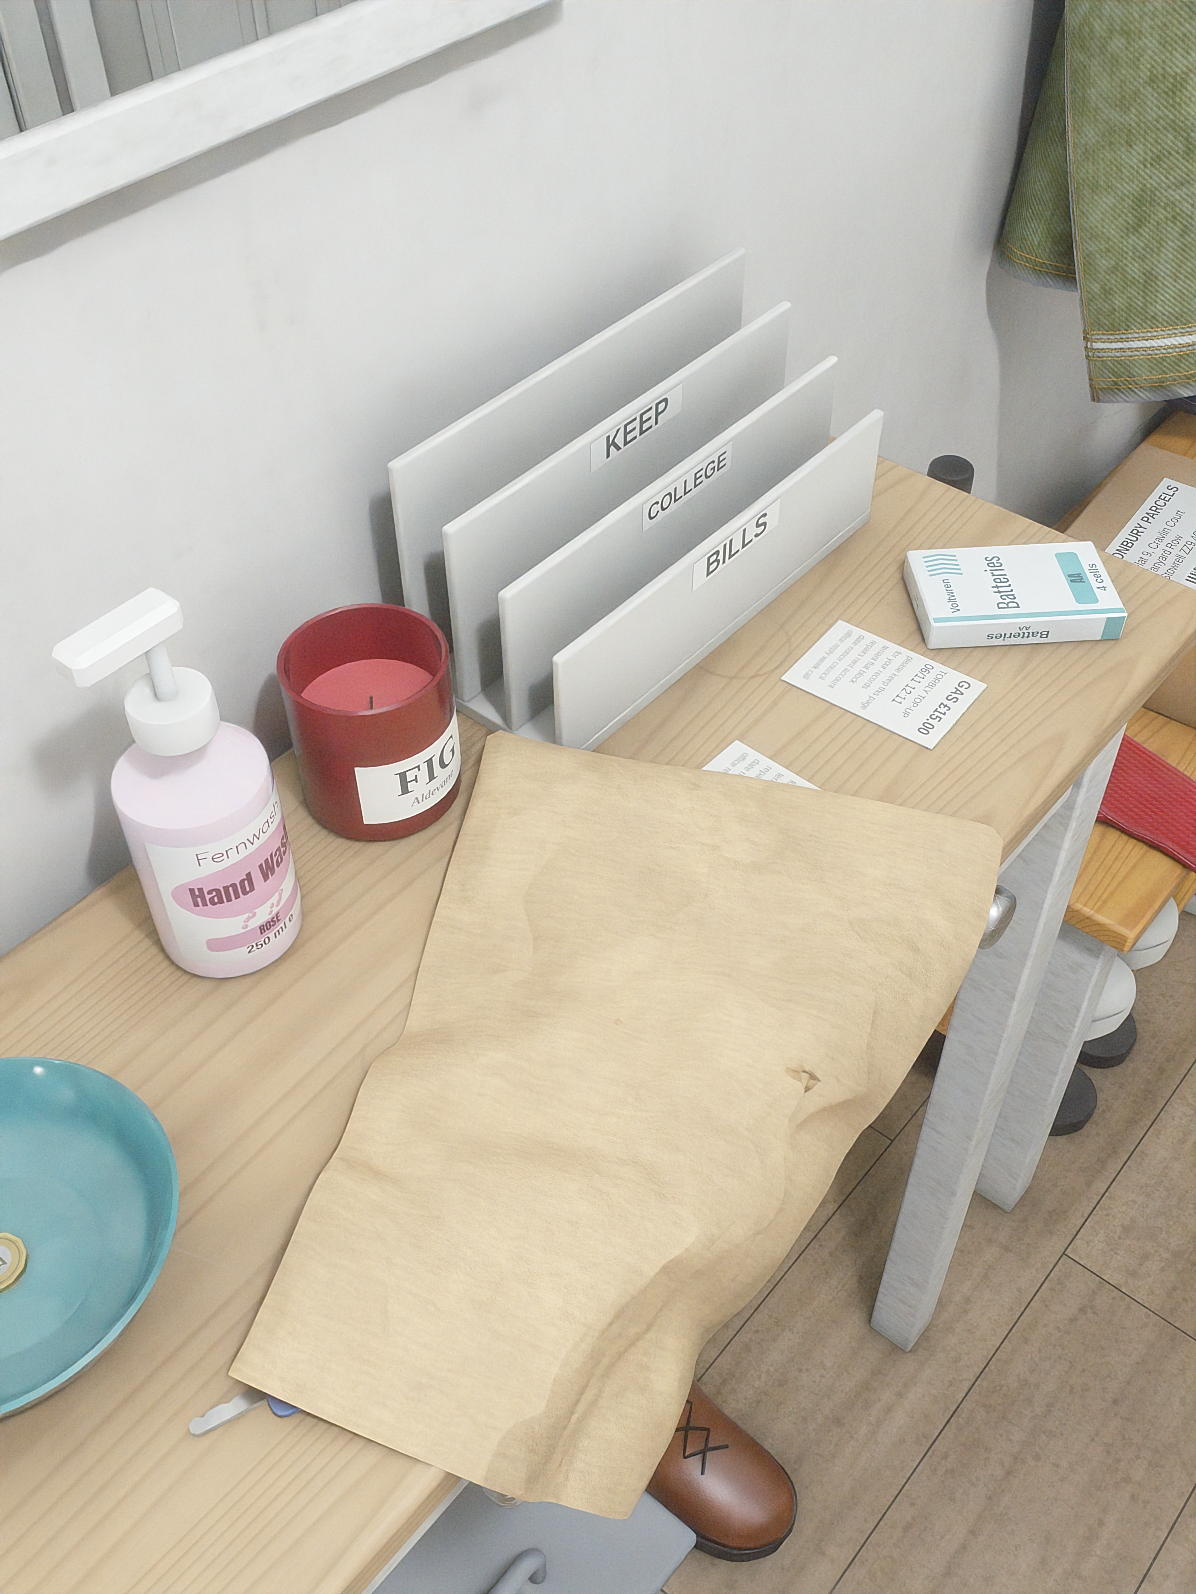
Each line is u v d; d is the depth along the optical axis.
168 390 0.604
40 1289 0.543
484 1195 0.553
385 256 0.661
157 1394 0.524
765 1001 0.626
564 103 0.703
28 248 0.529
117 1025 0.629
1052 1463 1.329
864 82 0.890
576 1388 0.540
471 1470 0.511
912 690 0.763
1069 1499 1.308
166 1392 0.524
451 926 0.658
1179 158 0.967
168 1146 0.549
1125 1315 1.420
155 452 0.614
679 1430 1.263
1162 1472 1.323
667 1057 0.606
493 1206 0.553
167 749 0.566
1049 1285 1.441
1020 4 0.990
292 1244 0.532
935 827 0.690
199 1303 0.546
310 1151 0.588
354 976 0.645
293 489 0.684
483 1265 0.539
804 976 0.636
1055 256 1.070
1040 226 1.063
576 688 0.697
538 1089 0.592
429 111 0.642
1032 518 1.483
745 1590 1.261
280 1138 0.592
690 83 0.767
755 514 0.753
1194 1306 1.426
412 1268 0.531
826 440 0.844
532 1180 0.562
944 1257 1.294
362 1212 0.540
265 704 0.737
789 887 0.660
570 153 0.722
